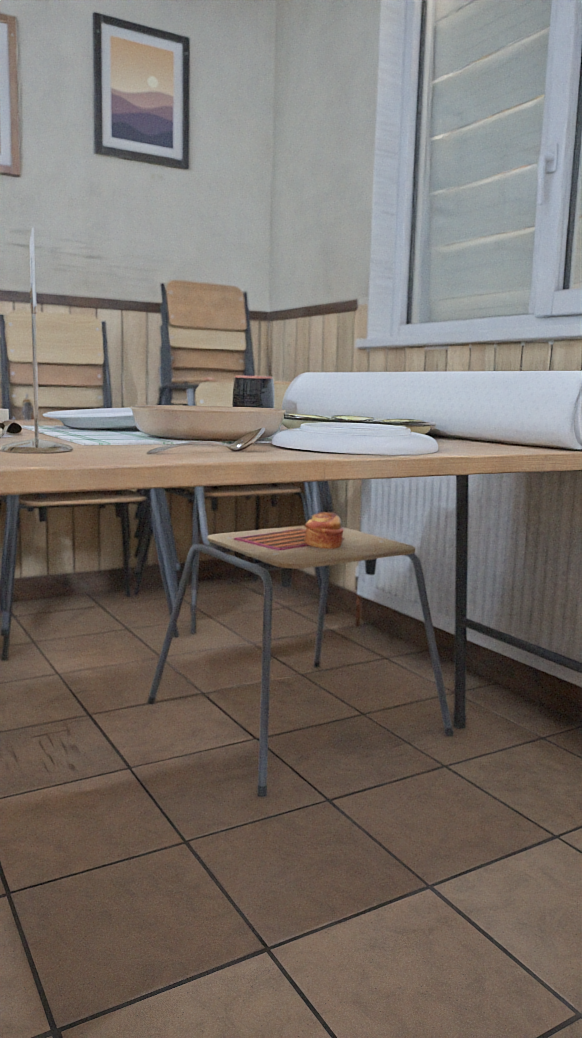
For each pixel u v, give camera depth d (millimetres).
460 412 1124
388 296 2655
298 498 3092
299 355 3025
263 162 3104
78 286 2811
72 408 2723
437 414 1166
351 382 1393
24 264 2708
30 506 2367
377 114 2527
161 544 2482
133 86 2792
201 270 3039
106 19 2703
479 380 1125
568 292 2001
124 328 2920
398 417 1247
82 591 2982
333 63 2719
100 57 2712
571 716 1972
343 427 974
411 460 824
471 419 1104
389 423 1029
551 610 1895
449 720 1840
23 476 627
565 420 964
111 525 3007
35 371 766
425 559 2290
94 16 2682
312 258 2905
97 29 2693
